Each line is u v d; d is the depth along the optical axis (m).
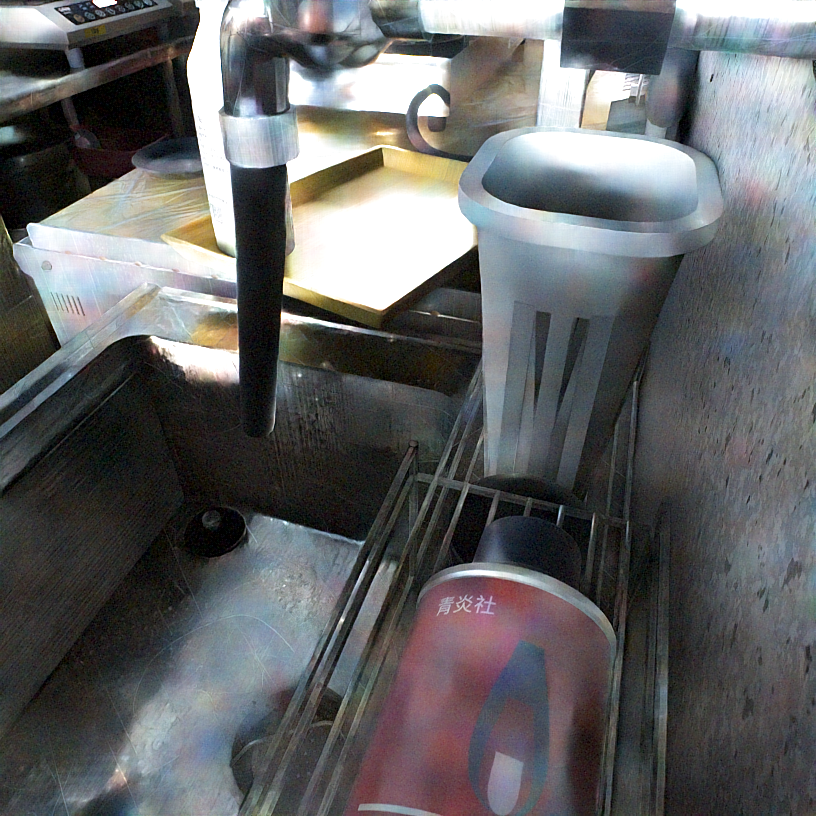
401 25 0.174
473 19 0.168
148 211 0.757
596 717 0.175
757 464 0.184
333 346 0.580
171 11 1.662
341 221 0.700
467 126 1.010
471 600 0.190
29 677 0.551
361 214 0.717
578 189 0.324
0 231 1.118
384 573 0.662
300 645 0.600
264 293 0.281
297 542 0.694
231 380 0.601
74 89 1.400
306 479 0.657
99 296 0.742
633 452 0.454
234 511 0.718
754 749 0.142
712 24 0.152
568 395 0.293
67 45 1.399
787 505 0.154
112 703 0.556
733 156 0.319
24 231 1.505
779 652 0.140
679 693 0.216
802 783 0.116
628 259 0.238
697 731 0.187
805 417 0.154
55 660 0.580
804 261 0.178
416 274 0.599
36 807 0.490
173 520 0.718
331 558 0.677
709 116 0.438
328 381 0.561
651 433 0.419
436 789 0.148
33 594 0.539
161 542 0.694
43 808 0.490
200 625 0.616
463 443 0.463
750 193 0.264
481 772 0.150
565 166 0.320
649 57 0.159
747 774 0.143
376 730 0.176
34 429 0.518
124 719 0.545
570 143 0.313
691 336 0.340
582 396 0.290
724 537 0.203
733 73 0.367
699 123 0.488
